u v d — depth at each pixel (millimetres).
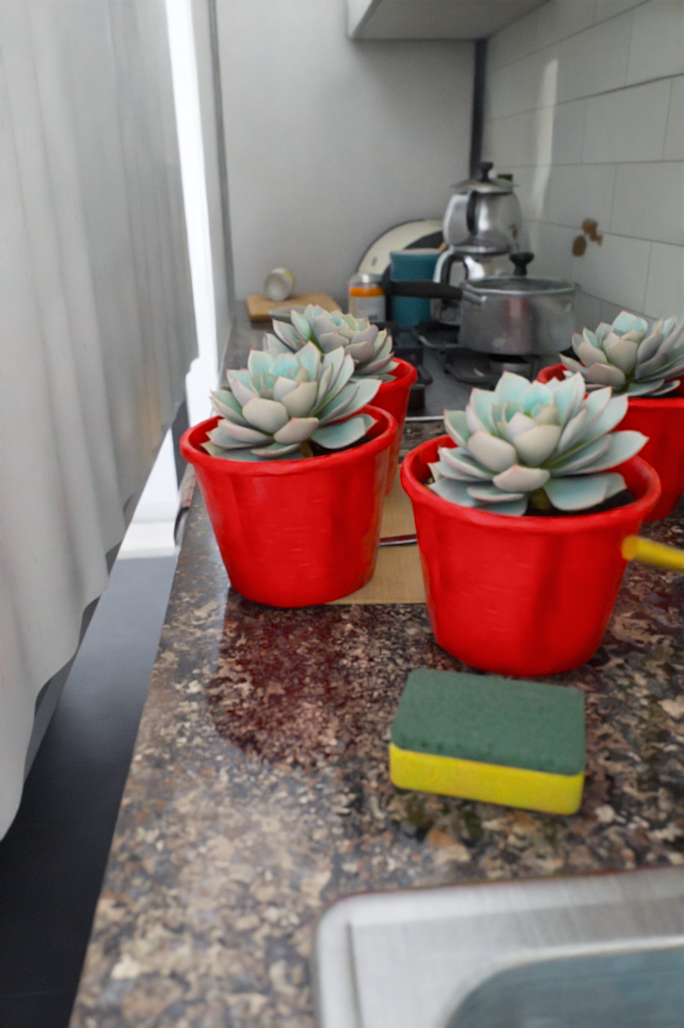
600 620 496
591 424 465
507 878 359
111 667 1719
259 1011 303
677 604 583
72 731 1522
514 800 395
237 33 1820
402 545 673
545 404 483
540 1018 332
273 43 1834
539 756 385
